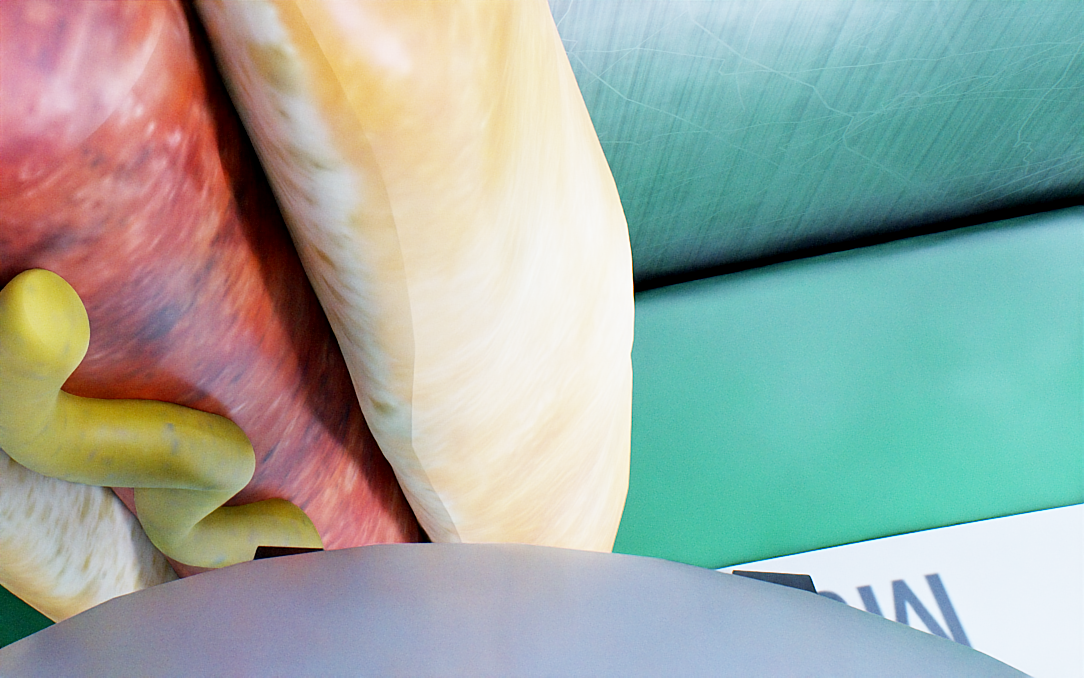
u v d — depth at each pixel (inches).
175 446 3.86
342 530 5.58
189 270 3.61
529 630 2.43
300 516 4.93
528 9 3.86
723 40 6.86
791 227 8.73
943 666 2.53
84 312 3.17
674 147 7.65
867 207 8.68
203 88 3.34
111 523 5.50
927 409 8.40
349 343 4.06
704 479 8.32
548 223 4.44
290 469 4.91
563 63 4.83
